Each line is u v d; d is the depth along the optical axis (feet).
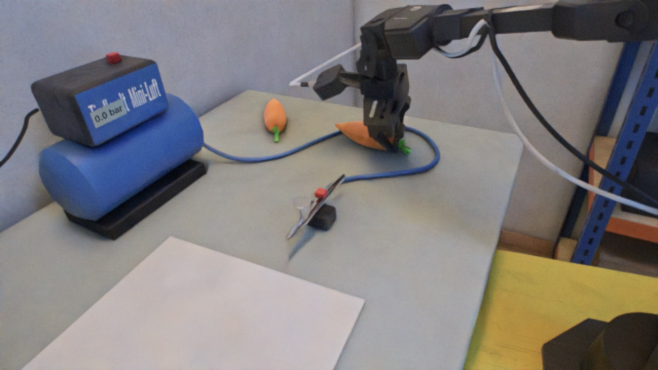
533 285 1.983
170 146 1.930
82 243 1.788
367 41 1.786
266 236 1.763
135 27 2.299
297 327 1.358
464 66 4.382
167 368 1.260
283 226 1.812
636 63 3.649
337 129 2.564
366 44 1.791
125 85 1.684
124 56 1.845
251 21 3.146
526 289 1.966
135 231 1.837
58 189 1.702
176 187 2.039
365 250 1.660
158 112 1.865
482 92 4.432
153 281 1.562
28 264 1.695
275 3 3.356
